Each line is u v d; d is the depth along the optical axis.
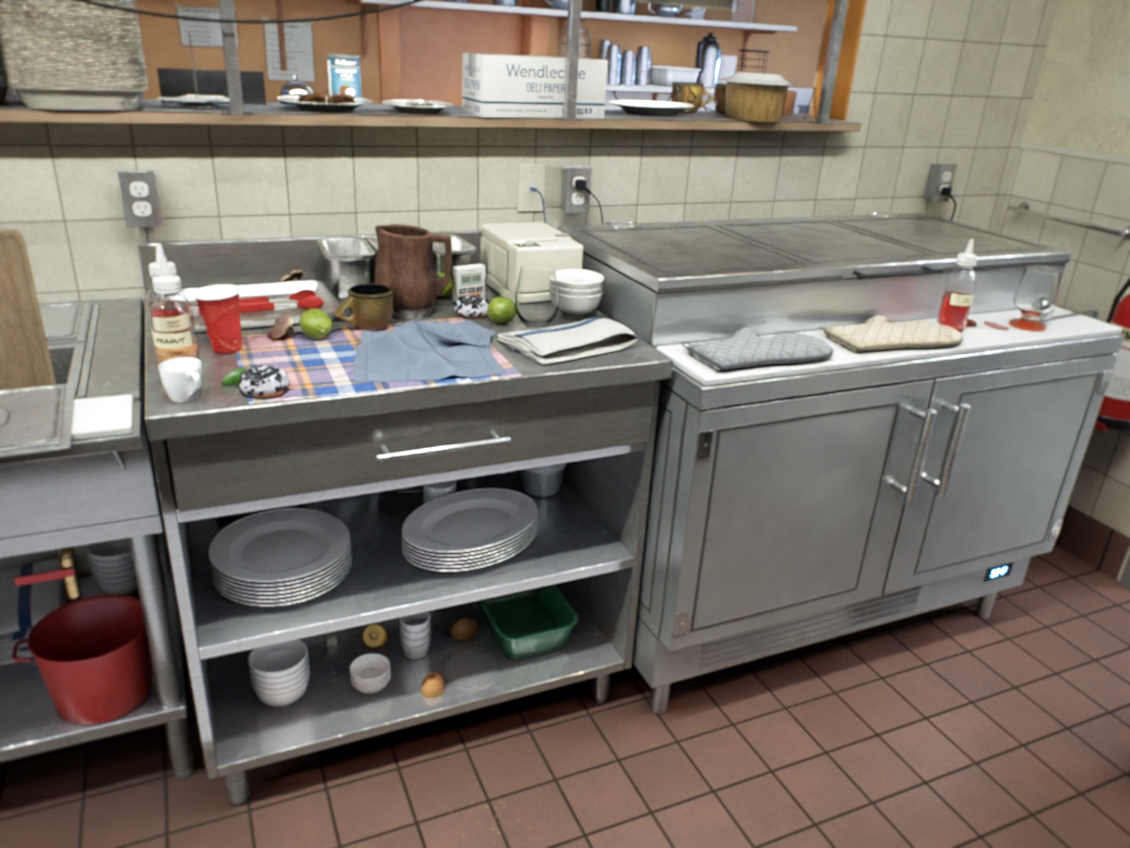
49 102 1.627
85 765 1.818
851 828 1.775
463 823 1.736
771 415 1.692
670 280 1.701
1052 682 2.226
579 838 1.718
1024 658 2.310
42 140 1.716
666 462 1.749
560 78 2.023
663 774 1.879
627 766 1.894
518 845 1.696
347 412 1.422
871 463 1.870
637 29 4.266
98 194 1.793
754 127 2.286
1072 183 2.652
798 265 1.858
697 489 1.691
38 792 1.750
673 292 1.721
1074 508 2.784
